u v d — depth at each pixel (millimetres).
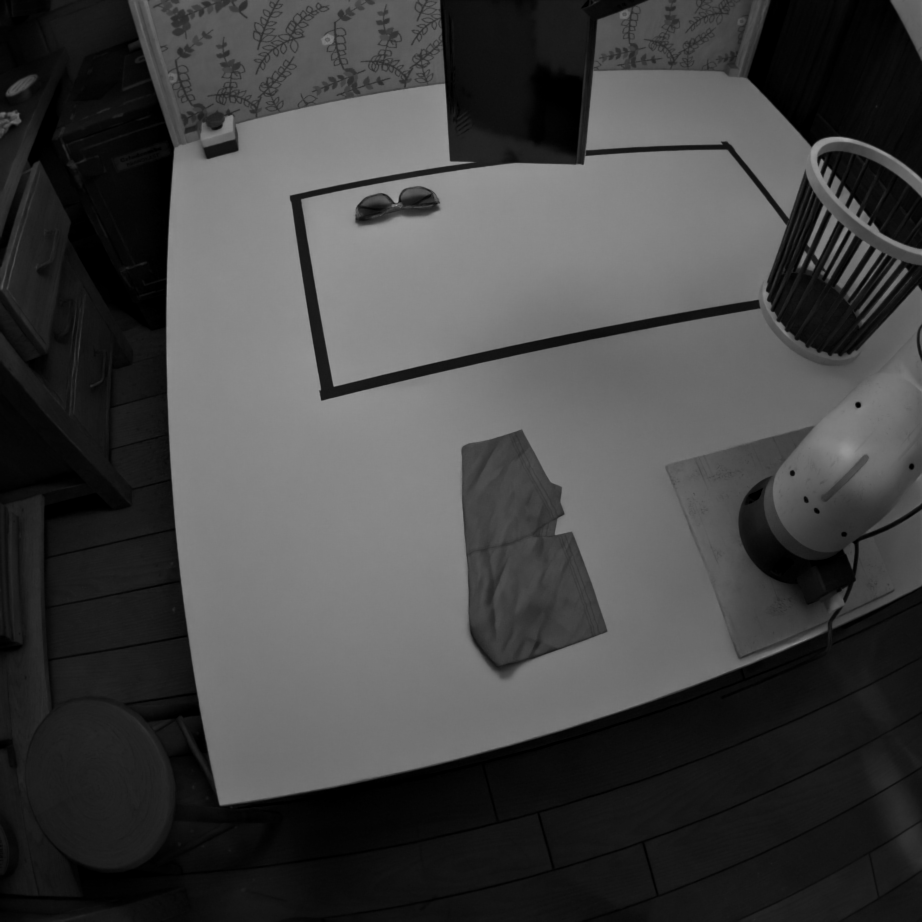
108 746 955
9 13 1041
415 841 1350
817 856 1292
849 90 1935
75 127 1225
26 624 1348
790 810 1351
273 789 714
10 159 1098
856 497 626
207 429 922
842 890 1244
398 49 1200
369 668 783
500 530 856
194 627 798
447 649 795
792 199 1172
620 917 1257
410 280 1041
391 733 749
